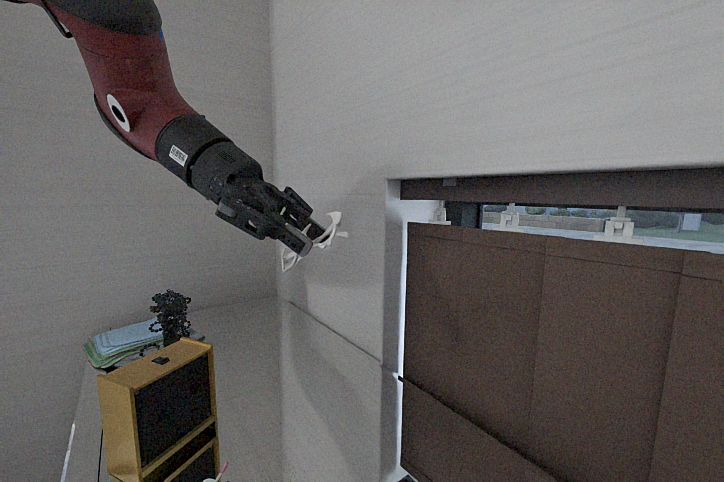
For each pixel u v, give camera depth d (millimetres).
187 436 347
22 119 582
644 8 248
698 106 229
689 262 273
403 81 459
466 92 378
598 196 310
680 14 233
